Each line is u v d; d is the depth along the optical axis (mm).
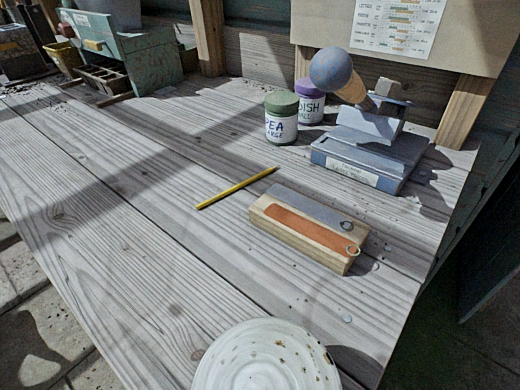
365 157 393
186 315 257
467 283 1073
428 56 394
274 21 642
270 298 268
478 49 355
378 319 249
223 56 743
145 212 362
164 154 466
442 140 460
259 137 501
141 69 633
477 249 1081
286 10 602
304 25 485
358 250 290
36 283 1240
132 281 285
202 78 750
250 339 176
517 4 310
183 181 409
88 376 956
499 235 942
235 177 414
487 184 534
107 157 464
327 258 281
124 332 246
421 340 1019
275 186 351
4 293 1203
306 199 332
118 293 275
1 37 713
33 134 534
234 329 182
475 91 395
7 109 631
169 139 504
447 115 435
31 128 554
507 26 326
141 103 633
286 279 283
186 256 308
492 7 325
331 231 293
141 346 237
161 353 232
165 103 629
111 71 680
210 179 412
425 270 286
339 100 603
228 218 350
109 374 960
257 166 433
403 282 277
